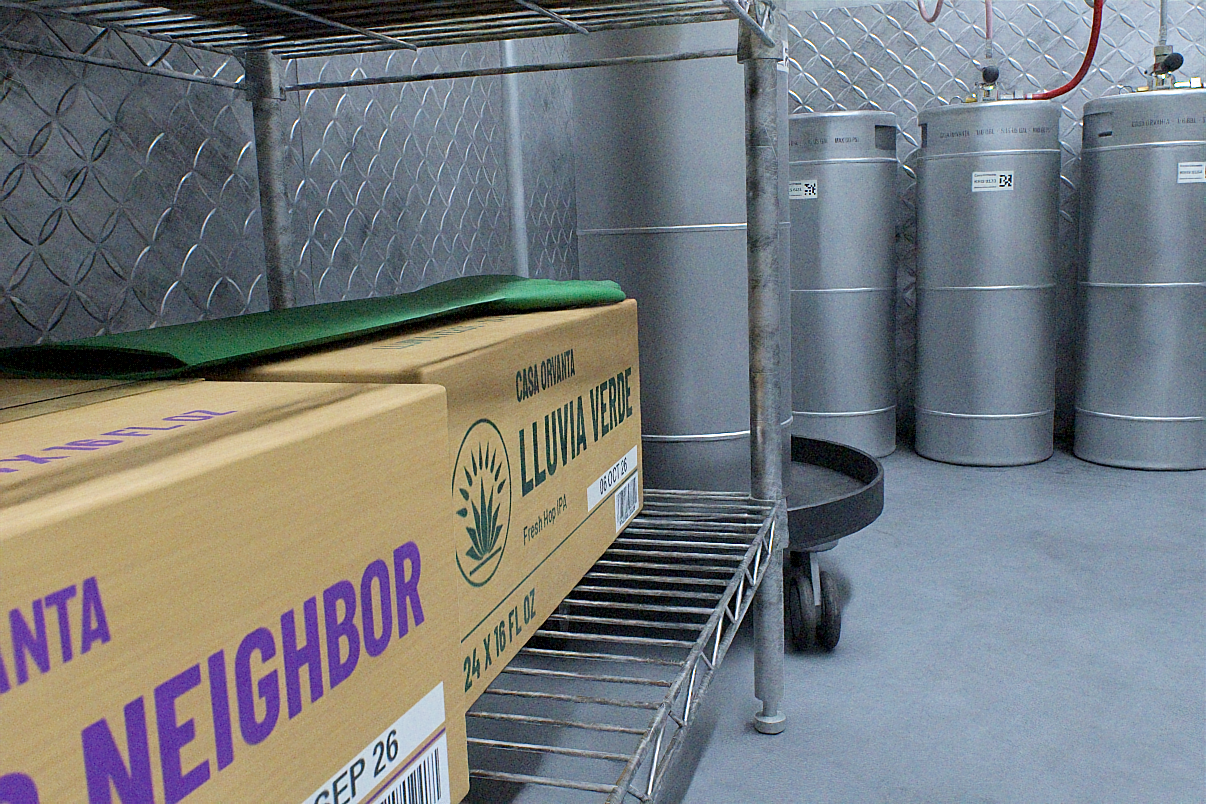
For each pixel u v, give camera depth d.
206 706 0.287
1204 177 1.679
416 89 1.330
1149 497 1.604
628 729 0.493
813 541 1.053
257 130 0.960
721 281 1.103
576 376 0.683
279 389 0.416
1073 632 1.106
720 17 0.852
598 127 1.116
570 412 0.671
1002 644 1.082
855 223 1.841
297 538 0.325
